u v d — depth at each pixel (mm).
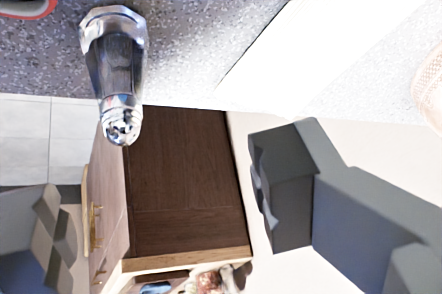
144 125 1300
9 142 1942
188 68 333
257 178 81
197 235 1204
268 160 69
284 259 1101
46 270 66
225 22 296
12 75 295
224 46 319
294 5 284
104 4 258
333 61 354
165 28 288
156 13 274
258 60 329
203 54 322
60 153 2135
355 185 61
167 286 1212
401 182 748
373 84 423
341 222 64
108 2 258
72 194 2452
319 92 413
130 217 1140
